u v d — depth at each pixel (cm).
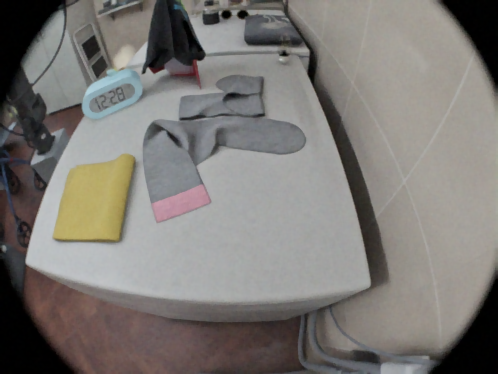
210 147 36.2
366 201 42.4
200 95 45.7
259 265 26.8
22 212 121.8
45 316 79.7
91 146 39.2
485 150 13.3
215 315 47.4
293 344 86.2
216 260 27.2
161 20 33.8
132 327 87.9
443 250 19.8
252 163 35.7
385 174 35.0
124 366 73.9
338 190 32.7
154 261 26.8
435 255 21.2
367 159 41.4
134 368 74.3
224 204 31.7
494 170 12.2
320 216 30.4
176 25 36.2
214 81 49.8
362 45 36.2
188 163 35.0
